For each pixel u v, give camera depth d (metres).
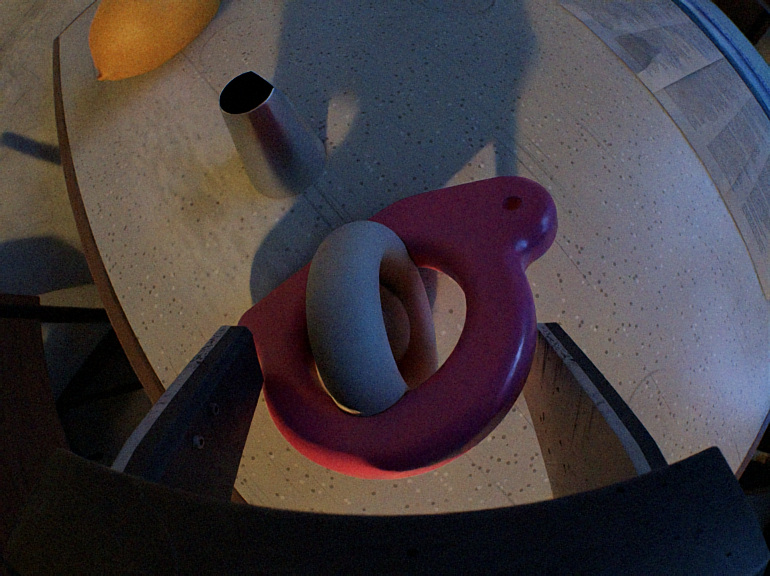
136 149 0.153
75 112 0.164
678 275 0.131
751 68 0.158
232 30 0.164
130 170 0.151
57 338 0.626
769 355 0.120
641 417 0.122
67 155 0.158
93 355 0.803
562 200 0.139
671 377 0.124
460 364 0.078
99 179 0.151
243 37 0.162
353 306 0.076
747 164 0.139
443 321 0.133
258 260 0.139
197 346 0.135
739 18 0.228
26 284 0.444
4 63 0.156
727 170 0.138
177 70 0.161
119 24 0.105
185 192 0.146
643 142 0.143
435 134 0.145
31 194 0.346
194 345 0.135
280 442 0.128
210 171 0.147
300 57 0.156
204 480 0.058
